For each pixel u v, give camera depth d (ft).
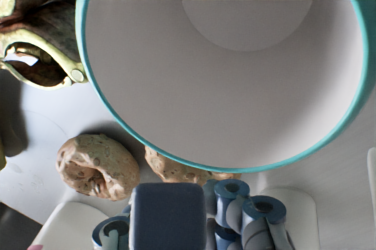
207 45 0.653
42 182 1.354
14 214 3.035
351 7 0.404
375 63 0.311
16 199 1.528
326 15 0.498
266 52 0.631
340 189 0.920
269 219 0.525
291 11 0.596
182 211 0.245
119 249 0.531
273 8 0.618
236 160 0.471
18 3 0.614
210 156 0.486
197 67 0.617
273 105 0.540
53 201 1.440
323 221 1.033
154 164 0.927
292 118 0.487
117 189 1.057
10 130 1.167
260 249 0.472
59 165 1.058
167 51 0.586
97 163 0.978
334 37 0.466
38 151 1.208
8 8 0.624
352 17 0.407
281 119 0.506
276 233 0.507
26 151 1.230
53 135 1.117
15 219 3.021
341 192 0.927
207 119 0.558
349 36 0.420
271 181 0.975
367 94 0.335
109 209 1.353
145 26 0.541
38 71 0.788
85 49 0.389
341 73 0.423
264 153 0.460
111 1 0.431
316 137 0.399
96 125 1.021
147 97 0.522
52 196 1.412
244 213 0.545
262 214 0.538
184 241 0.238
